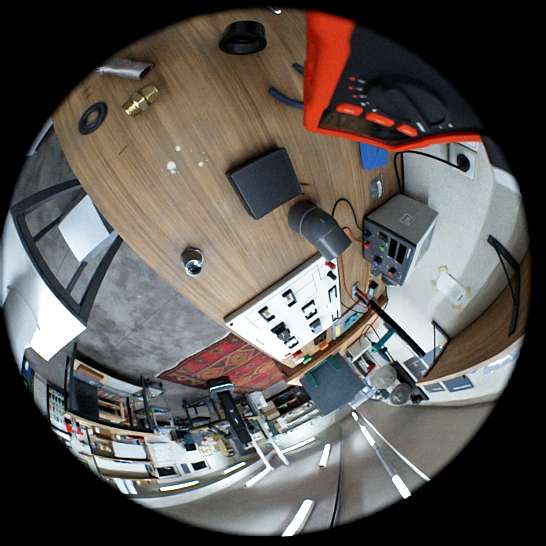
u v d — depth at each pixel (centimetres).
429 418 47.4
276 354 50.9
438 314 46.0
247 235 25.3
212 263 25.2
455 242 28.0
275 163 18.2
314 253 34.3
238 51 7.0
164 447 237.9
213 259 24.9
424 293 51.7
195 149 15.3
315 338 60.5
